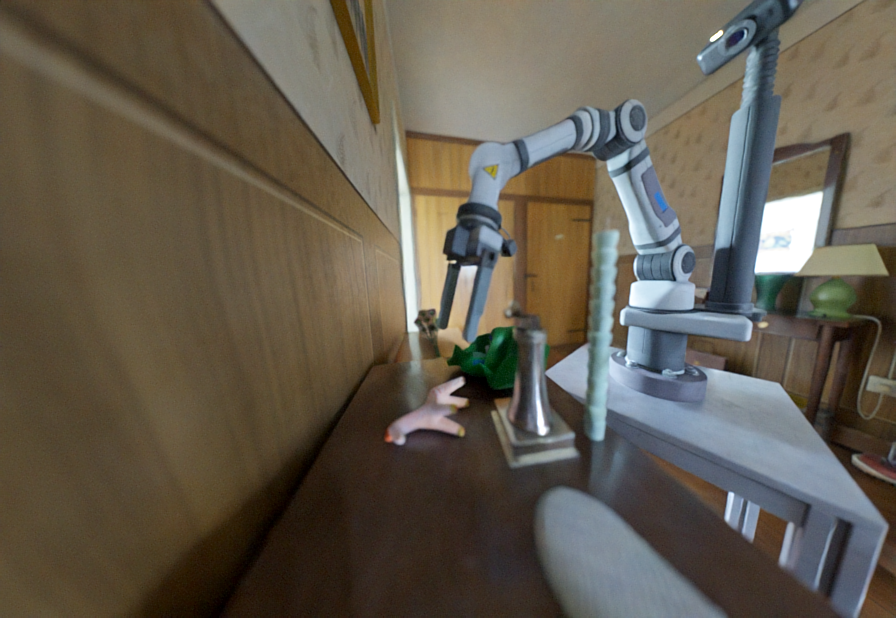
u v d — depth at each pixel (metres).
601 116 0.305
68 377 0.078
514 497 0.171
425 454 0.216
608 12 1.170
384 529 0.151
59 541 0.073
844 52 1.056
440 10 1.139
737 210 0.357
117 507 0.088
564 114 1.922
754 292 1.409
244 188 0.164
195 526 0.117
